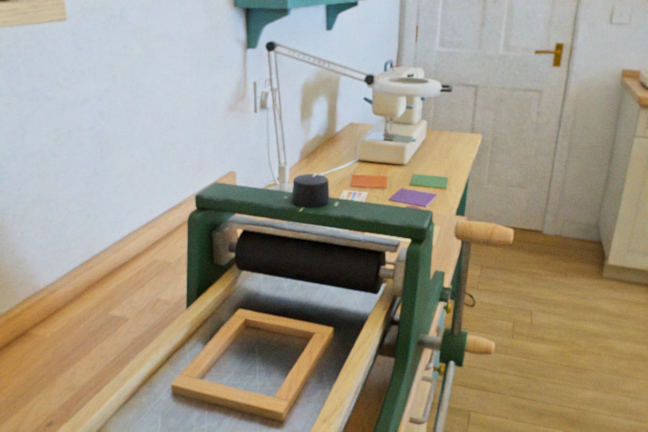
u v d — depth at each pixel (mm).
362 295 815
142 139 1150
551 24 2988
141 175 1164
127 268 1098
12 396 756
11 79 829
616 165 2895
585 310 2578
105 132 1042
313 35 1979
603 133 3084
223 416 585
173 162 1268
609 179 3048
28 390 768
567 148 3155
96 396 578
